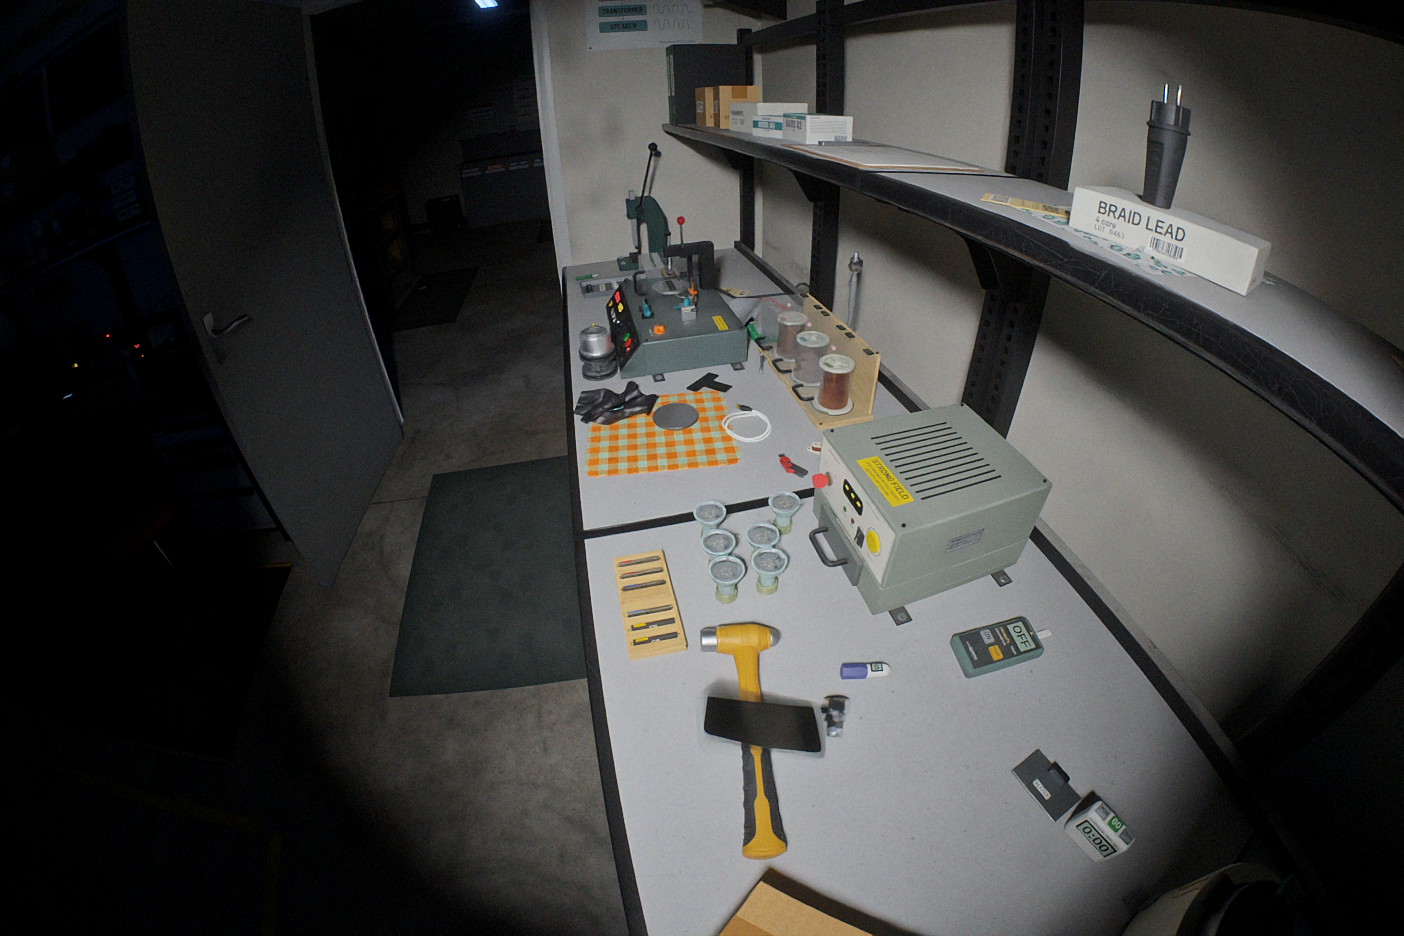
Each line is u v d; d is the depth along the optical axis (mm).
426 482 2152
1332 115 268
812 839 435
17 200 964
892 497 653
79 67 1021
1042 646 584
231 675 1219
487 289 4296
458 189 6625
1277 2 231
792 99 1772
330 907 692
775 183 2096
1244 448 493
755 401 1194
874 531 660
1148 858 307
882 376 1224
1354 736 223
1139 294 294
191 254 1042
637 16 1771
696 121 1678
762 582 734
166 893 507
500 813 1015
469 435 2456
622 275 1989
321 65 3954
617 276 1982
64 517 1466
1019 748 486
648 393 1240
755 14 1854
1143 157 587
